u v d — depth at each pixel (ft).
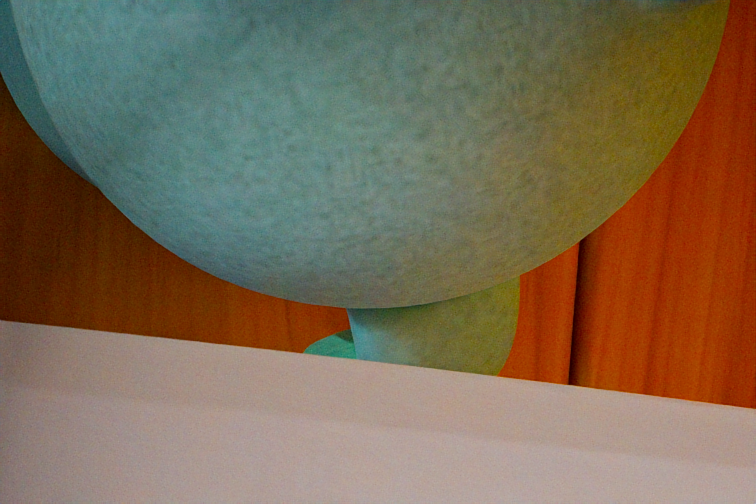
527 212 0.459
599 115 0.444
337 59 0.397
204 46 0.396
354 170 0.422
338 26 0.392
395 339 0.566
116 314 0.715
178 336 0.737
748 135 0.902
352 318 0.561
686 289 0.906
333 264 0.459
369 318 0.557
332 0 0.388
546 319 0.855
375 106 0.407
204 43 0.395
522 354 0.852
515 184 0.445
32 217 0.679
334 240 0.446
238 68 0.398
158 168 0.432
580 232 0.499
